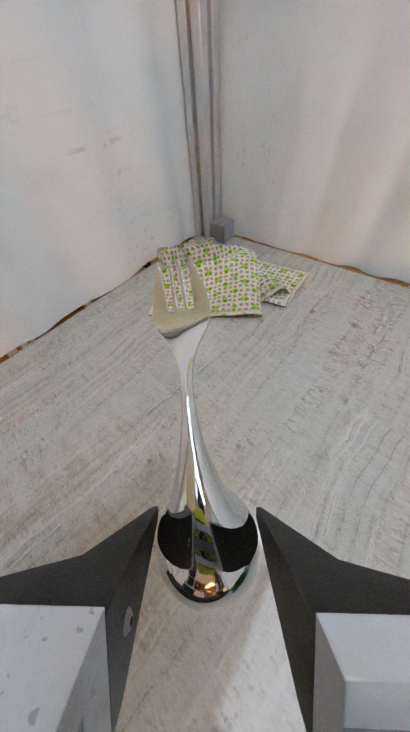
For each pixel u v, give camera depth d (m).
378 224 0.347
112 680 0.058
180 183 0.440
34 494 0.238
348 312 0.344
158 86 0.332
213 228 0.485
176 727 0.148
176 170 0.421
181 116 0.375
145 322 0.374
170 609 0.180
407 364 0.284
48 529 0.219
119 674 0.063
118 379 0.313
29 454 0.264
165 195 0.422
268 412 0.265
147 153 0.365
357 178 0.323
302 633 0.060
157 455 0.249
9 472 0.254
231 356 0.317
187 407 0.109
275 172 0.384
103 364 0.331
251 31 0.300
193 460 0.099
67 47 0.251
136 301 0.408
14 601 0.059
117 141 0.334
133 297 0.416
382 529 0.195
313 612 0.055
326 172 0.344
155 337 0.352
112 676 0.059
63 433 0.275
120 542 0.083
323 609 0.056
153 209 0.423
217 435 0.256
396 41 0.238
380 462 0.225
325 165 0.339
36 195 0.293
